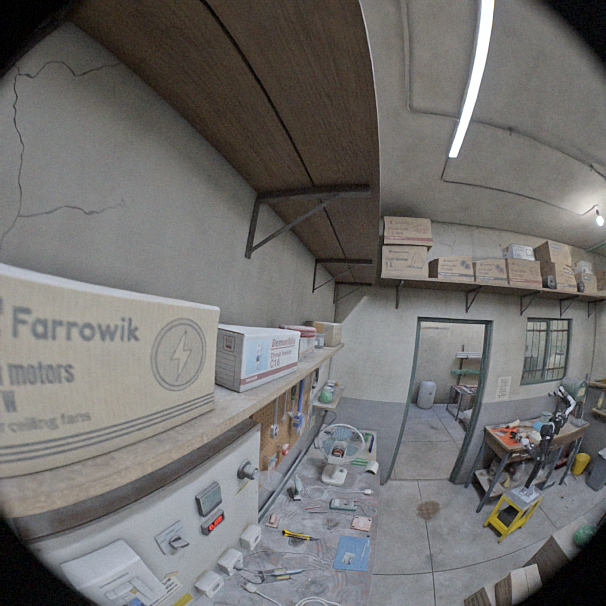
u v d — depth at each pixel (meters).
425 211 1.866
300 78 0.245
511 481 0.911
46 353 0.066
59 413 0.065
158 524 0.158
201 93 0.261
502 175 1.004
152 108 0.242
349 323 2.165
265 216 0.739
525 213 1.277
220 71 0.218
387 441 1.836
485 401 1.563
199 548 0.210
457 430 2.785
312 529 0.620
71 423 0.073
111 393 0.117
